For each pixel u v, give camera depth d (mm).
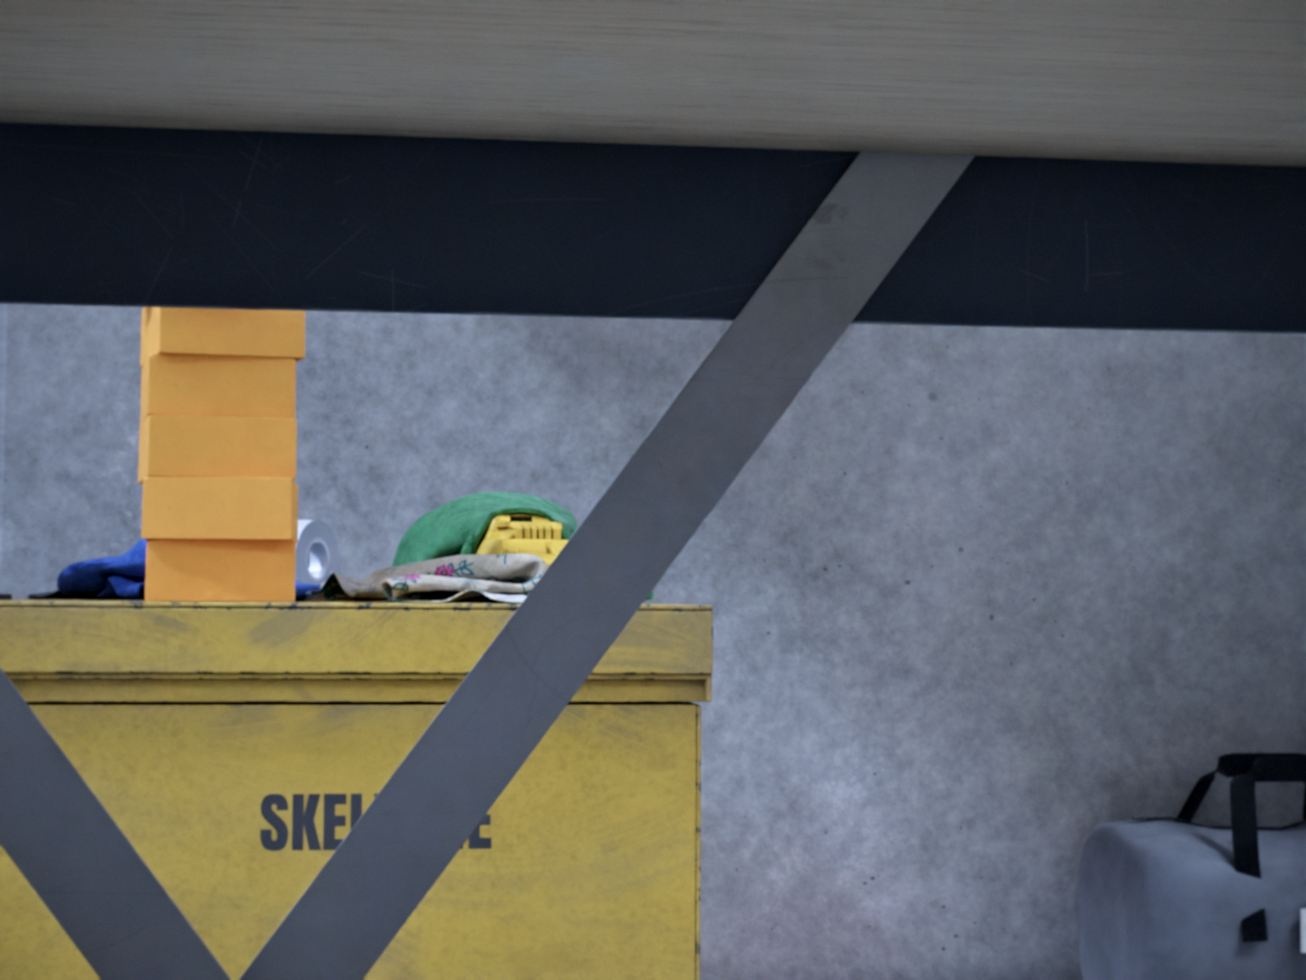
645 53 433
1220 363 2648
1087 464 2620
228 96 473
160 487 1593
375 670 1543
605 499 514
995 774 2586
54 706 1524
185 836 1531
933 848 2572
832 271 524
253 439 1617
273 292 507
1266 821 2628
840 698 2565
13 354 2458
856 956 2553
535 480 2530
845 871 2556
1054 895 2588
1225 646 2632
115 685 1530
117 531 2464
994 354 2611
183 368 1612
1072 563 2611
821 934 2549
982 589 2595
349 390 2506
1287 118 488
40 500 2454
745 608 2555
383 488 2506
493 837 1560
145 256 504
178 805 1532
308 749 1545
